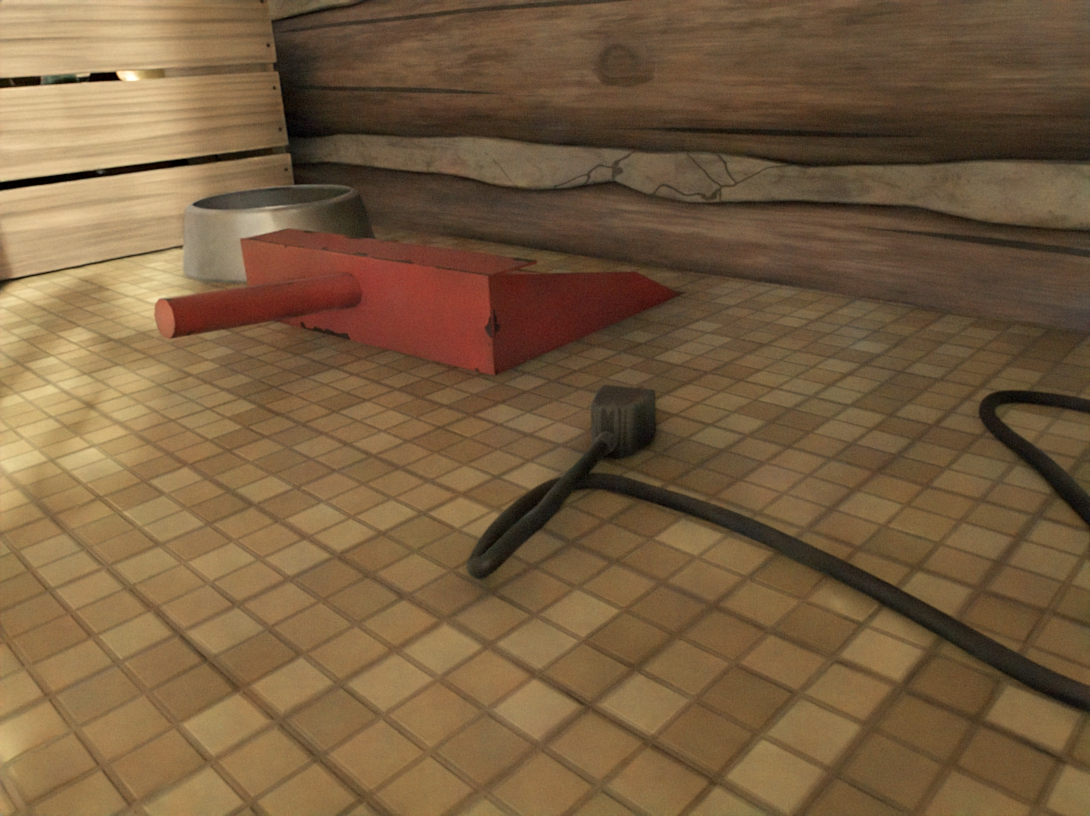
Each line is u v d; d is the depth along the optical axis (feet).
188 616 0.929
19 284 2.562
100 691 0.820
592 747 0.723
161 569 1.021
